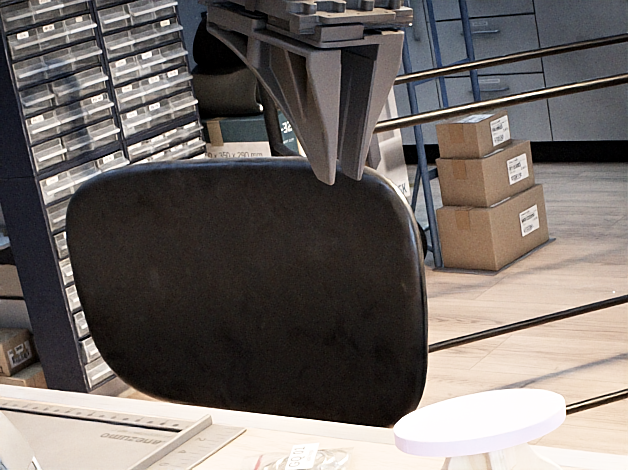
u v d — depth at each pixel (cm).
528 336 326.1
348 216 103.2
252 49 69.2
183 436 87.7
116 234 122.4
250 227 112.1
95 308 127.1
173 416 93.7
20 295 330.5
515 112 497.7
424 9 502.9
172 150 324.8
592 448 259.2
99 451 89.4
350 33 65.3
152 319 123.7
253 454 84.6
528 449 70.4
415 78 250.4
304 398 114.9
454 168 379.7
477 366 313.5
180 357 123.5
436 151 536.3
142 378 127.3
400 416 106.6
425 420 70.1
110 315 126.4
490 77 497.7
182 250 118.5
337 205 103.8
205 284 118.2
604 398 229.4
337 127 67.6
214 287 117.6
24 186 291.9
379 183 99.7
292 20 64.2
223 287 116.9
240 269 114.7
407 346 102.6
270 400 118.0
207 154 335.1
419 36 509.2
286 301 112.1
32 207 293.2
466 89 506.8
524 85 490.1
